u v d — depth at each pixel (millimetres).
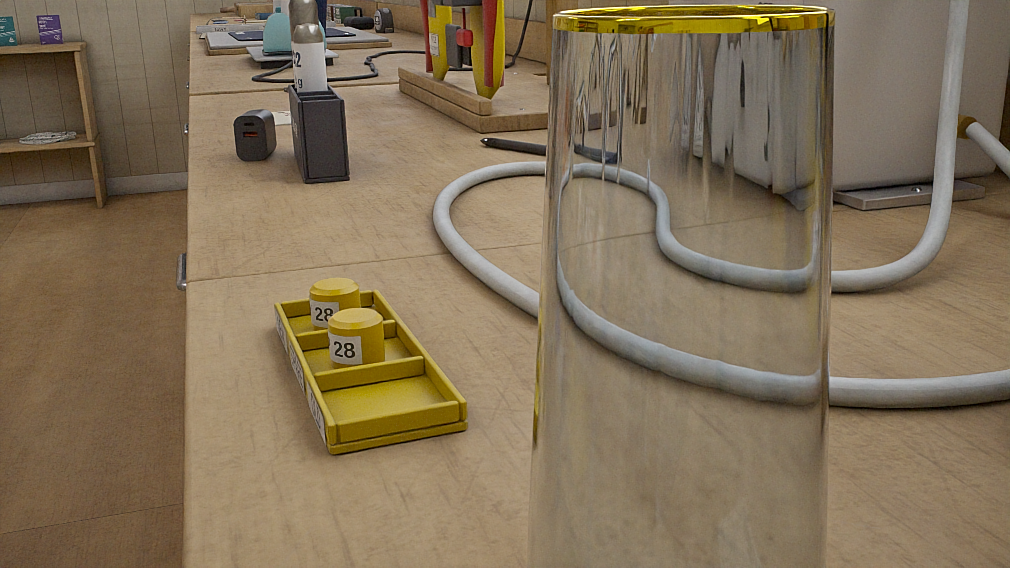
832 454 323
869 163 653
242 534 285
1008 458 318
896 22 628
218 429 352
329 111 753
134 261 3730
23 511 1981
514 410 362
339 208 682
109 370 2690
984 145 629
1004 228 591
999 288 483
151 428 2336
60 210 4596
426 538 281
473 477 314
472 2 1006
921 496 297
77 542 1867
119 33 4695
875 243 566
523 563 268
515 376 392
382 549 276
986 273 507
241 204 701
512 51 1876
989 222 605
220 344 434
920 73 645
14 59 4588
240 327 454
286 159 870
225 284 519
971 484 303
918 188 656
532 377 391
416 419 337
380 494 305
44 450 2238
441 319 459
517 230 613
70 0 4589
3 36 4441
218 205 700
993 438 331
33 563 1802
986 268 515
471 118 1006
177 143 4922
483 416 357
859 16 619
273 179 785
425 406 339
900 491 300
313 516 294
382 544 279
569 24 154
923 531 278
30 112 4674
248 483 314
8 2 4512
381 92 1347
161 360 2752
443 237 574
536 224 626
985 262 525
